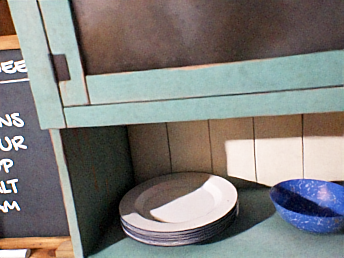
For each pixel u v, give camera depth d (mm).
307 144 717
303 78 400
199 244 567
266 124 721
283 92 410
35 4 439
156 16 420
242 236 578
